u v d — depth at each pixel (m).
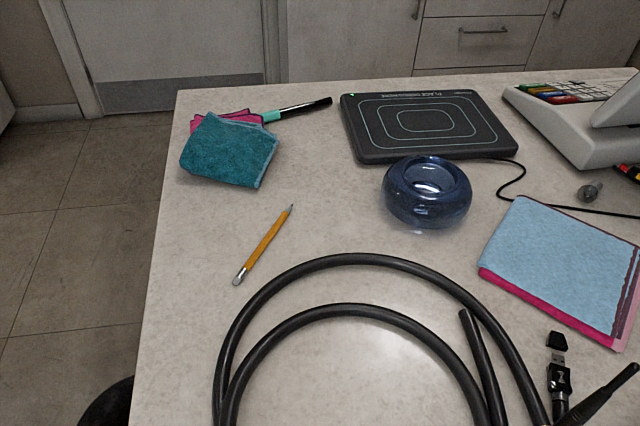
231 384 0.338
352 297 0.424
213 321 0.400
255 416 0.339
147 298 0.417
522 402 0.352
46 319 1.388
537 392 0.345
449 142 0.592
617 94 0.510
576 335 0.398
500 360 0.379
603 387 0.282
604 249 0.462
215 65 2.178
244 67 2.212
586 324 0.398
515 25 1.806
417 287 0.434
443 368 0.372
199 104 0.680
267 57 2.184
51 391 1.219
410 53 1.821
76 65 2.049
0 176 1.899
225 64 2.184
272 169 0.566
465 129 0.617
